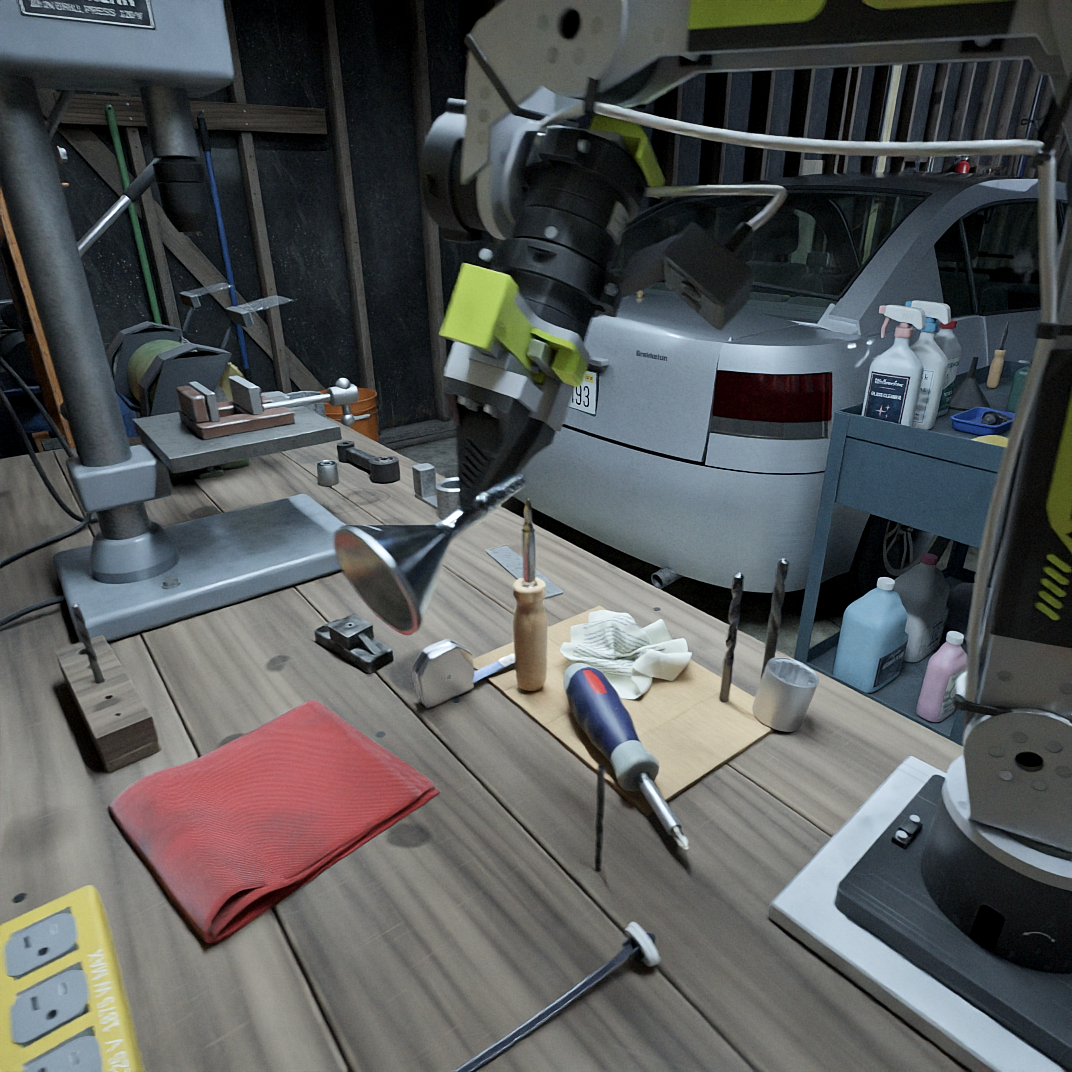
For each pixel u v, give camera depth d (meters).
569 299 0.370
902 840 0.449
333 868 0.477
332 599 0.806
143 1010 0.395
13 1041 0.347
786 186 2.669
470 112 0.368
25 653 0.716
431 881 0.467
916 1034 0.377
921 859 0.442
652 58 0.323
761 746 0.578
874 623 1.775
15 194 0.636
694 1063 0.366
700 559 2.146
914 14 0.269
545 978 0.407
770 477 1.960
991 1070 0.351
